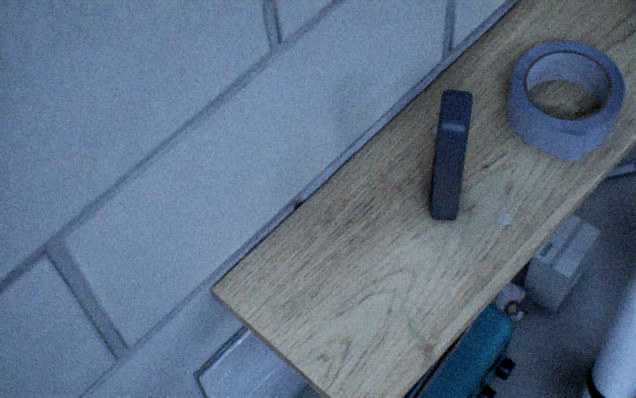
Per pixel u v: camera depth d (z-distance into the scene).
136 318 0.843
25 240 0.653
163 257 0.814
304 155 0.903
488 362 1.170
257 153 0.830
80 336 0.787
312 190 0.963
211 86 0.714
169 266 0.832
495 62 1.031
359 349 0.874
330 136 0.921
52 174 0.633
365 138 0.989
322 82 0.843
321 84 0.844
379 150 0.982
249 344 1.057
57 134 0.612
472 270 0.908
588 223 1.423
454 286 0.901
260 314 0.896
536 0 1.072
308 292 0.905
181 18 0.638
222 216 0.851
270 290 0.908
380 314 0.890
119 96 0.637
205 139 0.752
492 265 0.910
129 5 0.591
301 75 0.807
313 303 0.899
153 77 0.653
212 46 0.684
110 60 0.608
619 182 1.456
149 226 0.766
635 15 1.054
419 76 0.998
